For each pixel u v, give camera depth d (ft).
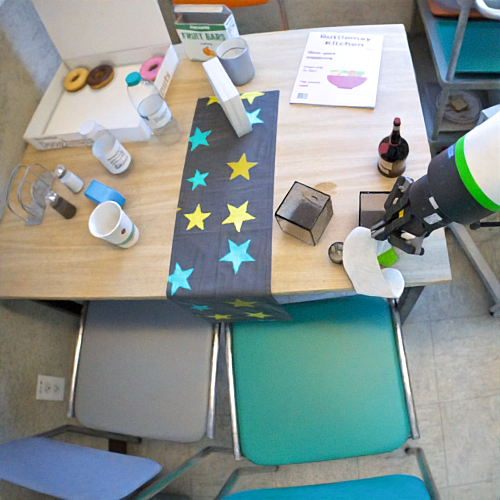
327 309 3.273
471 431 4.034
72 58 3.004
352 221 2.514
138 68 3.150
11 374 2.414
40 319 2.898
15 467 1.583
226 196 2.581
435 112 5.165
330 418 2.875
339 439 2.806
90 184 2.373
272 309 2.638
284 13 4.450
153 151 2.750
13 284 2.247
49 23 2.666
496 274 4.872
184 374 2.985
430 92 5.327
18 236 2.416
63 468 1.748
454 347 4.470
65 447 2.077
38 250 2.372
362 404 2.929
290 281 2.334
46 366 2.866
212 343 3.116
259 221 2.502
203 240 2.437
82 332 3.101
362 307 3.285
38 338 2.830
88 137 2.206
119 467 1.949
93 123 2.206
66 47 2.897
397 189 1.898
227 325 3.185
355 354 3.106
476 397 4.207
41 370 2.789
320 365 3.060
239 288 2.294
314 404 2.920
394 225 1.842
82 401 2.811
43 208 2.511
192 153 2.737
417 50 5.736
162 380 2.948
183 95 3.000
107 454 2.125
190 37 2.917
